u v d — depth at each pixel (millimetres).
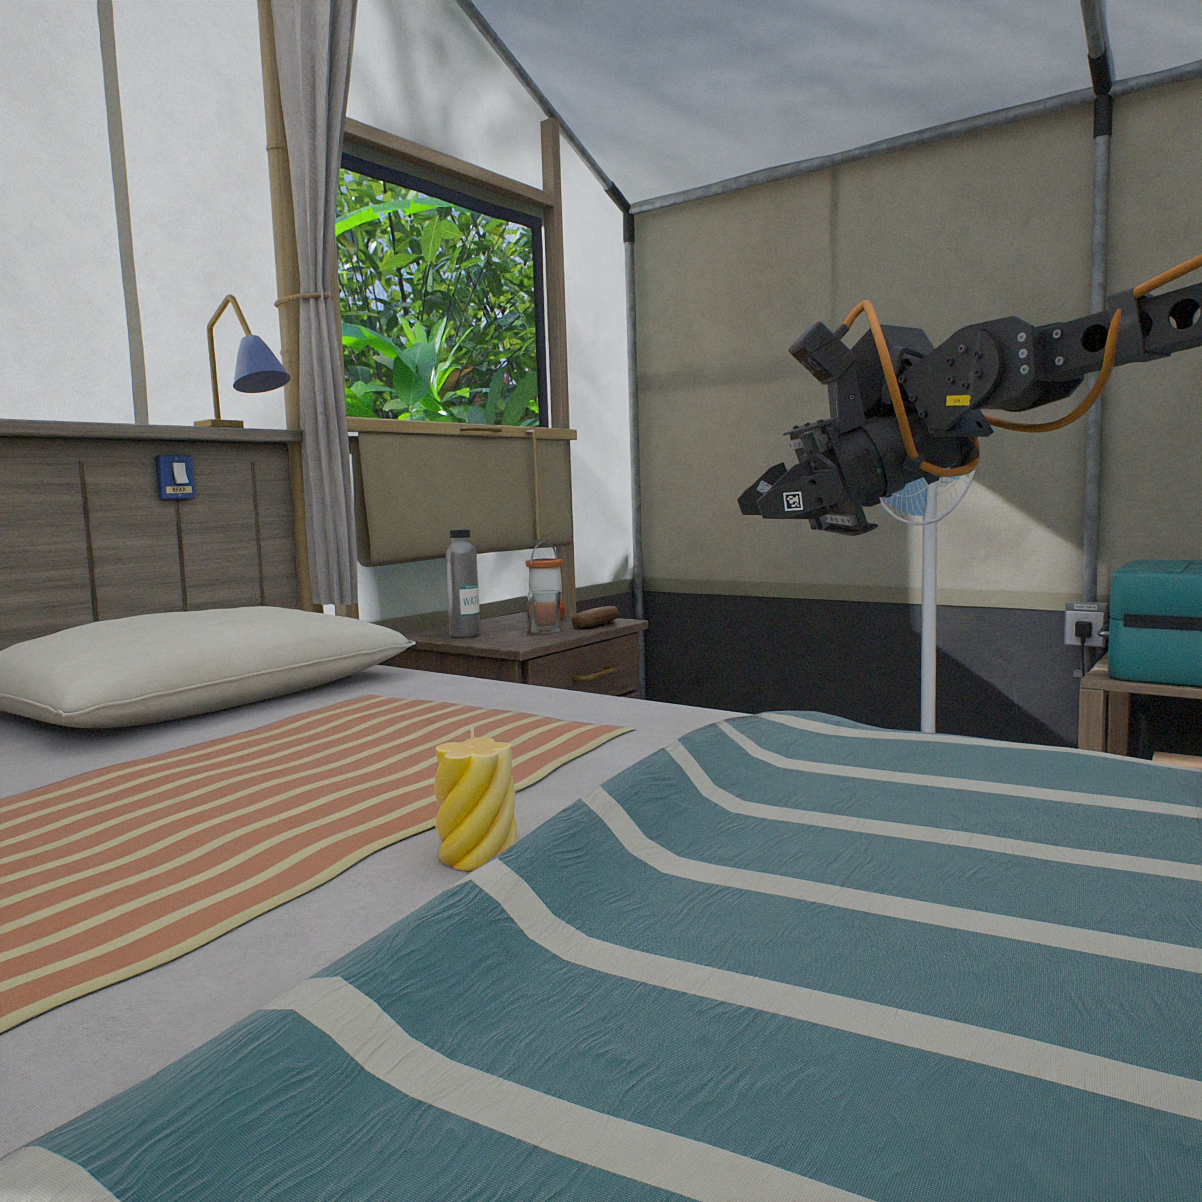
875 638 2712
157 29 1786
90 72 1695
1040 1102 470
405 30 2289
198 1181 421
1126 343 579
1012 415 2431
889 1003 563
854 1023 544
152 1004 596
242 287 1958
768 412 2836
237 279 1948
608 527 3070
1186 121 2142
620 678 2183
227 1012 584
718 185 2800
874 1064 505
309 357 1883
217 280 1914
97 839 889
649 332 3071
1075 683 2404
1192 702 2264
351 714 1368
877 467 712
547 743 1177
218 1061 483
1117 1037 521
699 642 3073
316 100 1791
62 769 1138
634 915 687
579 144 2773
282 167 1884
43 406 1658
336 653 1524
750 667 2975
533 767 1074
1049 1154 433
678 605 3103
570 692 1482
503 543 2517
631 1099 482
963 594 2550
